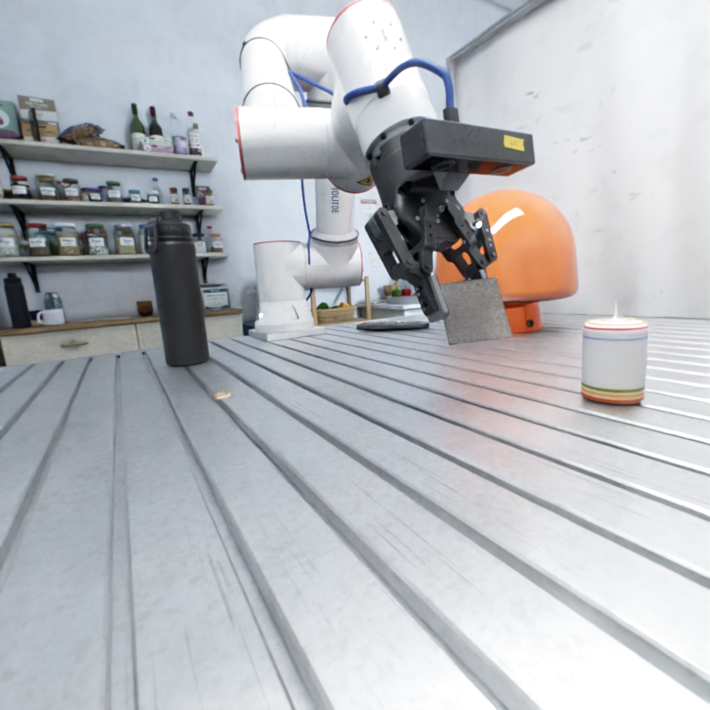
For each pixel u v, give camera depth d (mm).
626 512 200
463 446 289
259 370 600
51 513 235
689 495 211
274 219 2751
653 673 121
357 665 130
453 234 367
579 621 140
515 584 159
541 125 1061
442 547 183
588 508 205
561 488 226
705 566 161
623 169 906
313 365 611
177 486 257
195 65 2396
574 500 213
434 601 153
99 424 394
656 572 160
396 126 355
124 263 2341
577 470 252
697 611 141
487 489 230
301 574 172
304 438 324
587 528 199
